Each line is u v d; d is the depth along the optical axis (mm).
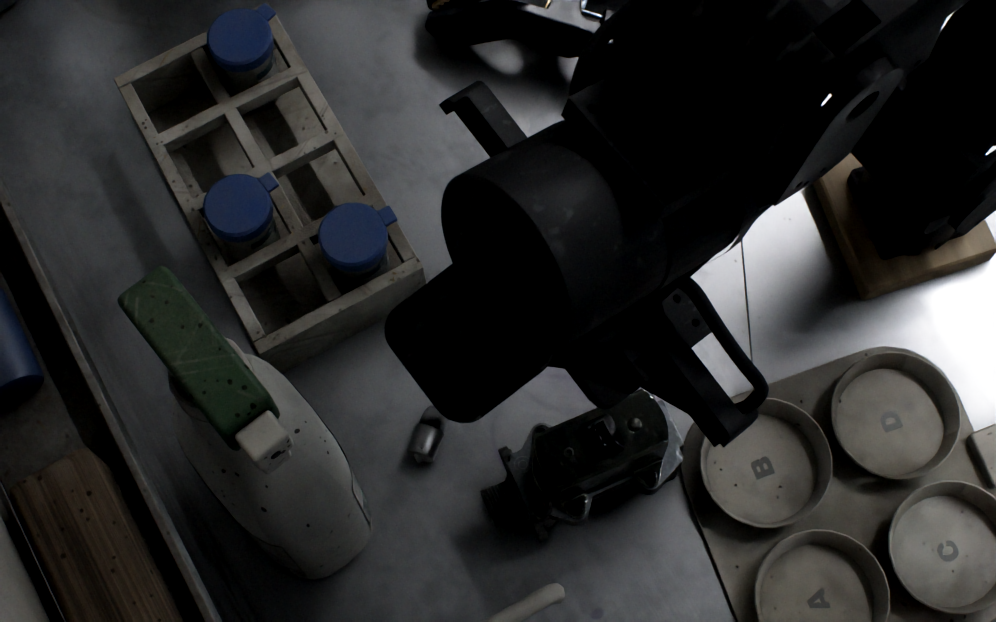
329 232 783
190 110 880
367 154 873
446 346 506
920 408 814
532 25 846
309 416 692
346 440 818
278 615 787
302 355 822
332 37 899
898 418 812
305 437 682
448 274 508
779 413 810
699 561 794
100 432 550
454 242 471
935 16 421
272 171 822
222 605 789
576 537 799
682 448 781
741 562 790
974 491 788
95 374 550
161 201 865
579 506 761
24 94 889
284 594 791
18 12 908
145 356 835
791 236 853
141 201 865
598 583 791
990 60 653
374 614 787
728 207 467
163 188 868
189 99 882
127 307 564
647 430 742
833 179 845
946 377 822
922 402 815
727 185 469
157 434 820
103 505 508
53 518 507
